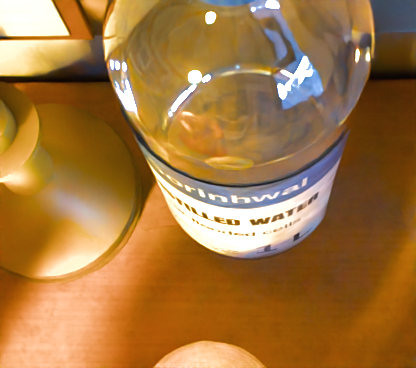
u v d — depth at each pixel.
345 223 0.420
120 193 0.410
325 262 0.417
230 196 0.280
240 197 0.281
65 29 0.292
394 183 0.422
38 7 0.276
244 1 0.198
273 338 0.412
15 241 0.401
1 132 0.316
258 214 0.309
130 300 0.419
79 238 0.403
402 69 0.433
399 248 0.416
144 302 0.418
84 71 0.440
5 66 0.435
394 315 0.410
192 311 0.416
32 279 0.422
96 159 0.404
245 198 0.282
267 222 0.325
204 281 0.419
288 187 0.280
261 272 0.418
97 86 0.440
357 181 0.423
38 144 0.331
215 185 0.268
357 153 0.426
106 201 0.405
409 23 0.354
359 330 0.410
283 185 0.275
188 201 0.311
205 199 0.293
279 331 0.412
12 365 0.417
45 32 0.295
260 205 0.295
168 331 0.415
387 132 0.427
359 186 0.423
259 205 0.295
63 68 0.437
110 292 0.420
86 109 0.438
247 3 0.200
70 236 0.400
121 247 0.422
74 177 0.393
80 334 0.417
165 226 0.425
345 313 0.412
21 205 0.387
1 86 0.333
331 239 0.419
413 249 0.416
